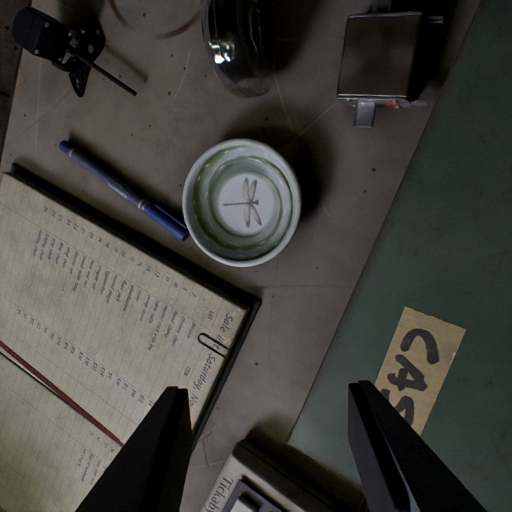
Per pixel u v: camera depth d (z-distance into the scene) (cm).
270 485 35.2
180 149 37.5
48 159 43.4
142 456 7.0
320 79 32.1
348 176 32.3
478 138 20.9
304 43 32.2
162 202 38.9
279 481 35.6
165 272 38.1
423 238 22.5
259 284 36.4
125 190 39.0
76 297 42.6
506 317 21.5
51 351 45.0
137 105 38.5
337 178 32.7
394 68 27.4
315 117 32.7
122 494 6.2
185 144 37.2
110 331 41.5
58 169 43.1
